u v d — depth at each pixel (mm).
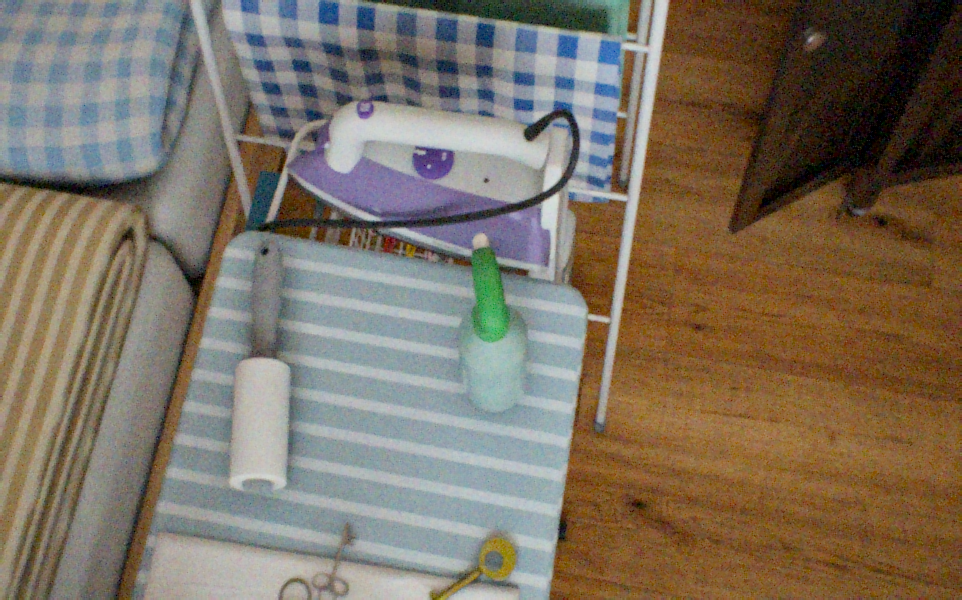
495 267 927
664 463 1962
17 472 1356
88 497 1480
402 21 1344
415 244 1162
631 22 2290
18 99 1523
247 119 1816
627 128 1899
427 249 1161
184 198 1640
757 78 2229
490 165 1110
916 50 1699
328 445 1080
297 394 1100
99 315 1459
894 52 1689
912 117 1791
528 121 1445
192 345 1679
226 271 1152
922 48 1675
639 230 2123
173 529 1058
